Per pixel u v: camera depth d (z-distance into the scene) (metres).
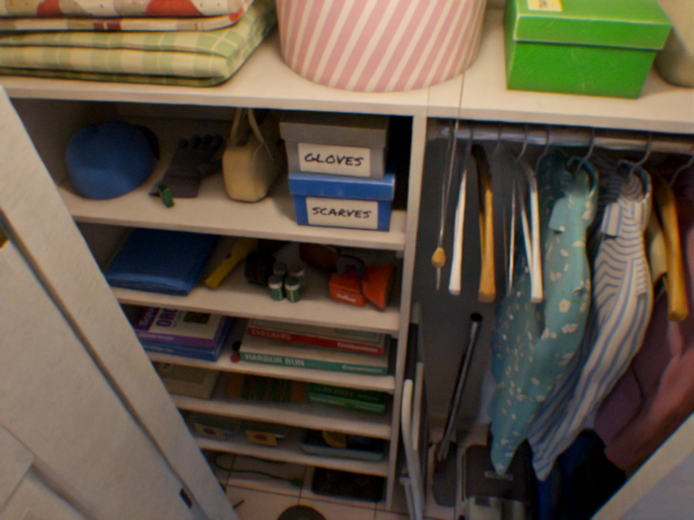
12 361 0.516
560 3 0.717
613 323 0.848
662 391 0.959
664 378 0.941
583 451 1.970
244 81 0.826
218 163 1.146
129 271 1.261
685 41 0.729
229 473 2.150
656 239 0.907
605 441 1.229
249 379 1.689
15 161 0.544
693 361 0.871
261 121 1.078
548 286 0.930
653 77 0.792
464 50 0.789
